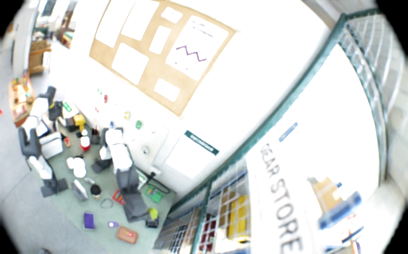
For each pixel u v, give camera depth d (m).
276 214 0.213
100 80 0.639
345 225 0.252
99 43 0.515
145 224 0.613
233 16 0.379
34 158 0.218
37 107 0.239
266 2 0.310
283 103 0.458
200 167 0.749
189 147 0.700
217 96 0.550
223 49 0.446
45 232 0.365
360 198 0.099
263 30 0.379
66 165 0.533
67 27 2.399
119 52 0.526
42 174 0.281
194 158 0.727
